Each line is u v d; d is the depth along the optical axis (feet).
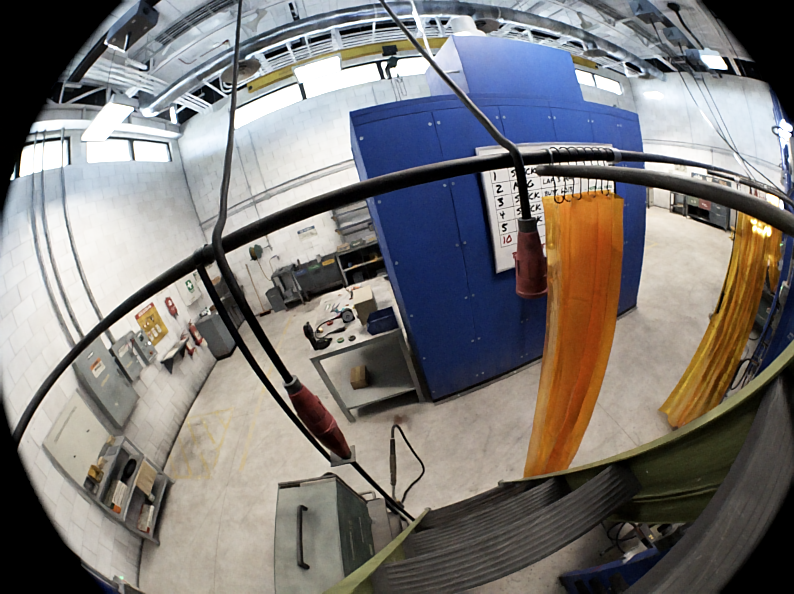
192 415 9.122
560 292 7.024
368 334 6.639
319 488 2.773
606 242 6.678
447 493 5.030
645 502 0.642
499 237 5.761
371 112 4.081
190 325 11.464
